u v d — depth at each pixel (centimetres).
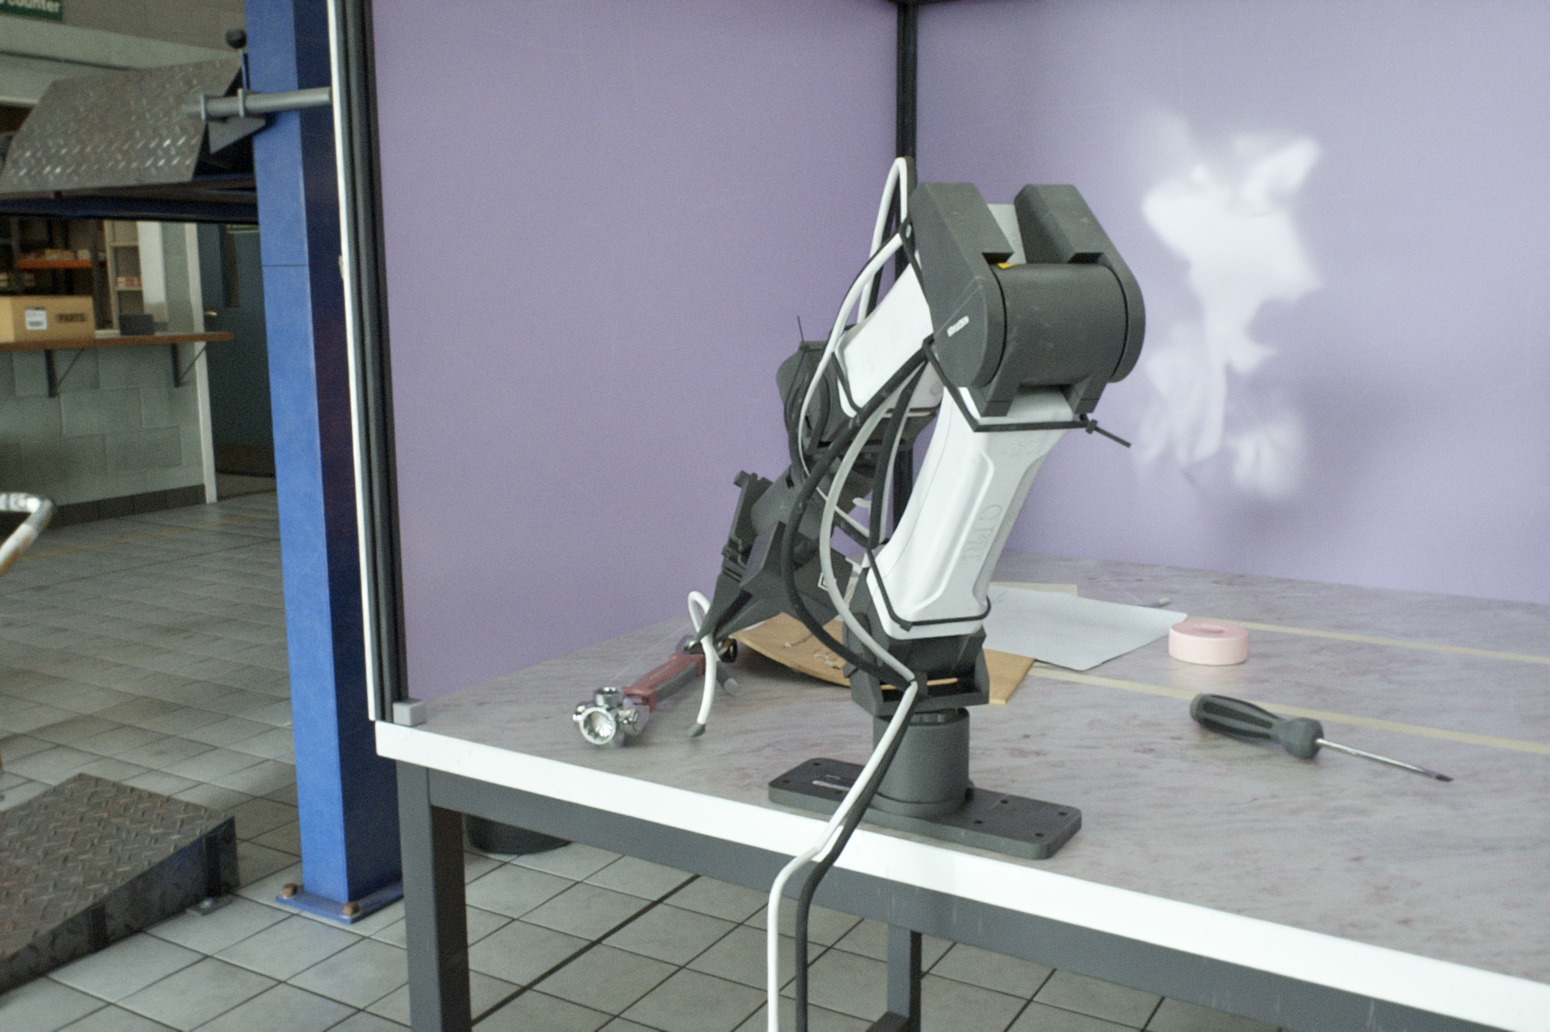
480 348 118.4
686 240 141.9
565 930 268.0
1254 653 130.2
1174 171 162.4
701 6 140.7
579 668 126.5
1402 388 153.1
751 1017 236.0
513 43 118.6
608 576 135.8
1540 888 80.0
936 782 88.5
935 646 89.2
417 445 113.2
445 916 114.0
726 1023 234.1
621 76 131.1
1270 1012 77.7
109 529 706.3
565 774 101.8
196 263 769.1
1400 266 151.4
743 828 93.9
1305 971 75.3
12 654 469.5
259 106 247.1
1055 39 167.4
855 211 170.9
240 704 412.5
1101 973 82.8
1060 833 85.7
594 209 129.4
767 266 155.2
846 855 89.9
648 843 99.9
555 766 102.2
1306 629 138.8
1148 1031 231.1
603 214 130.5
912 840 87.4
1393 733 107.2
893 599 86.2
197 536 685.0
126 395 740.6
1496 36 143.5
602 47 128.4
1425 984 72.2
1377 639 134.8
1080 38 165.9
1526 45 142.2
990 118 173.1
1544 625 139.9
